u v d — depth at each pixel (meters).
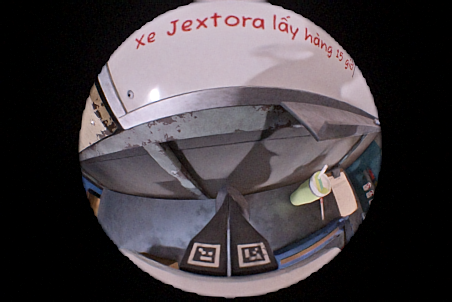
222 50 0.052
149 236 0.263
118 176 0.270
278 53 0.053
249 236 0.051
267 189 0.520
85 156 0.105
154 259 0.164
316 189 0.226
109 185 0.372
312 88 0.076
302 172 0.416
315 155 0.304
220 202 0.199
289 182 0.501
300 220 0.310
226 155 0.231
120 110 0.062
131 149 0.168
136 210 0.341
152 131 0.115
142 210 0.349
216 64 0.060
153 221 0.322
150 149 0.148
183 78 0.064
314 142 0.239
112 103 0.053
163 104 0.073
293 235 0.272
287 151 0.252
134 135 0.113
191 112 0.107
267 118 0.125
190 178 0.263
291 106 0.078
